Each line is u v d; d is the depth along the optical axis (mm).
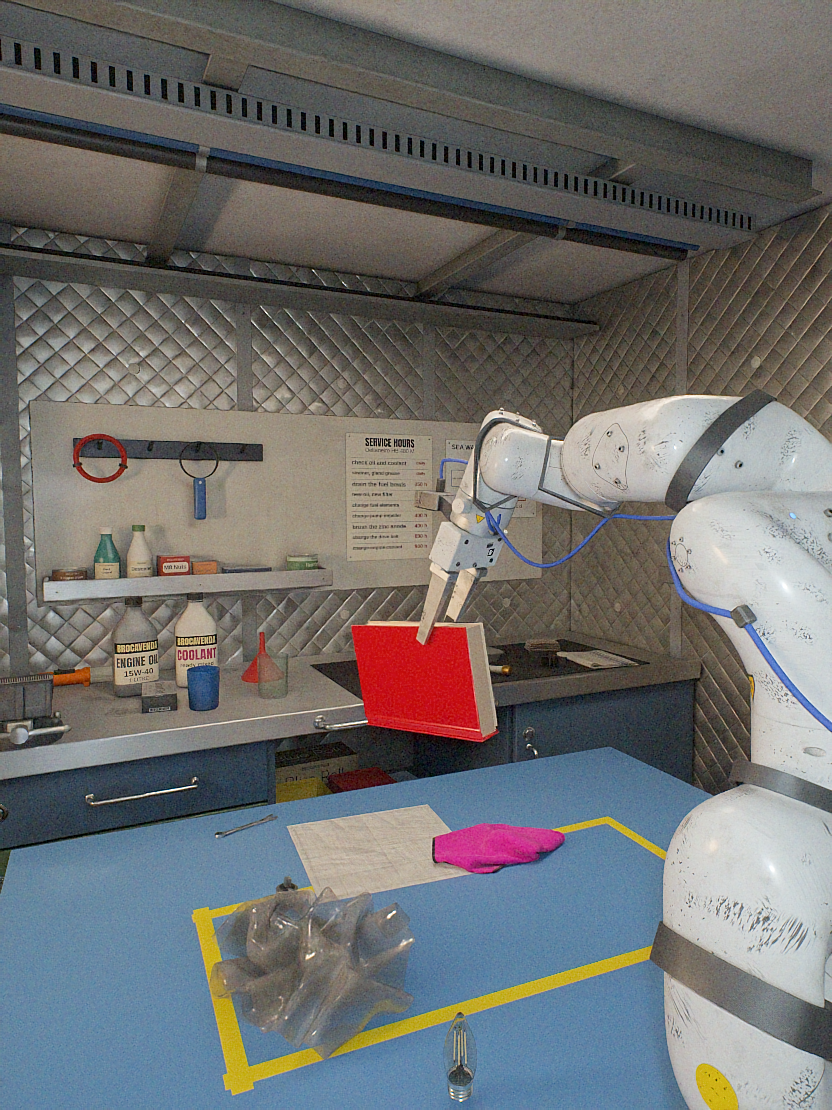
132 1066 796
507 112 1191
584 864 1229
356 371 2280
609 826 1372
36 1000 902
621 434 595
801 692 437
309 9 1057
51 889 1158
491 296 2473
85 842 1316
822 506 492
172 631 2088
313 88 1256
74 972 954
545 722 1924
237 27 1021
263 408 2162
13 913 1092
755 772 430
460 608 991
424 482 2384
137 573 1938
